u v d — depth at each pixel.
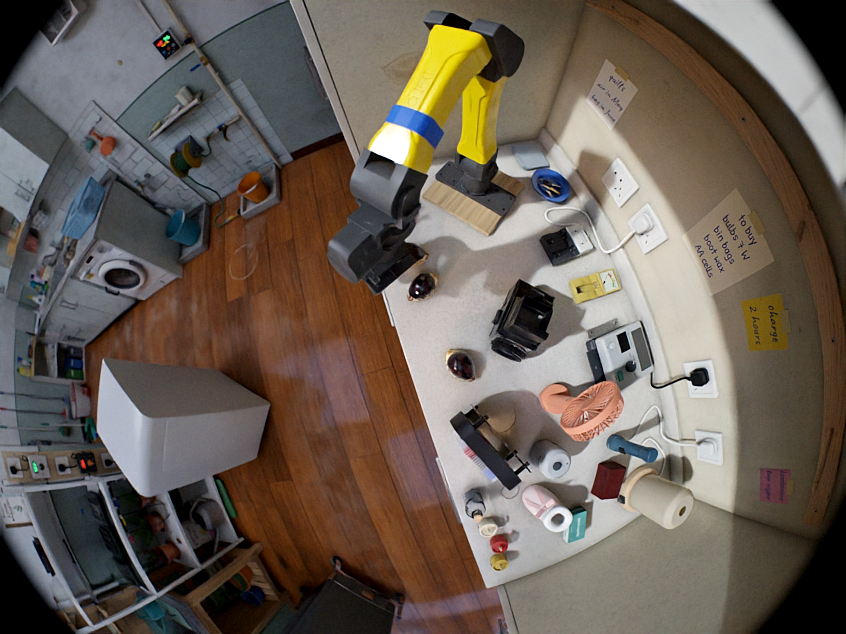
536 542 0.437
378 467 1.295
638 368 0.439
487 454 0.398
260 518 1.249
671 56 0.153
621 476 0.408
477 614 0.991
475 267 0.587
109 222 0.939
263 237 1.661
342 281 1.533
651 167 0.344
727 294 0.256
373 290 0.455
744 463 0.193
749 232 0.180
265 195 1.678
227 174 1.621
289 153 1.725
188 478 0.756
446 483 0.583
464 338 0.556
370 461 1.305
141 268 1.324
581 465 0.471
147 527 0.665
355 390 1.395
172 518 0.805
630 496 0.404
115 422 0.562
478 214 0.601
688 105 0.192
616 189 0.462
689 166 0.256
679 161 0.273
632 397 0.489
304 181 1.735
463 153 0.465
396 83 0.409
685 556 0.193
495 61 0.229
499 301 0.566
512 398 0.521
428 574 1.112
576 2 0.223
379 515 1.229
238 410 1.082
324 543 1.198
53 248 0.859
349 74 0.361
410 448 1.307
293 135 1.583
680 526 0.279
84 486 0.464
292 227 1.652
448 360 0.522
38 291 0.922
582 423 0.312
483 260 0.589
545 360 0.531
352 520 1.230
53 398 1.054
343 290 1.521
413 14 0.267
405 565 1.138
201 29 0.551
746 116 0.095
